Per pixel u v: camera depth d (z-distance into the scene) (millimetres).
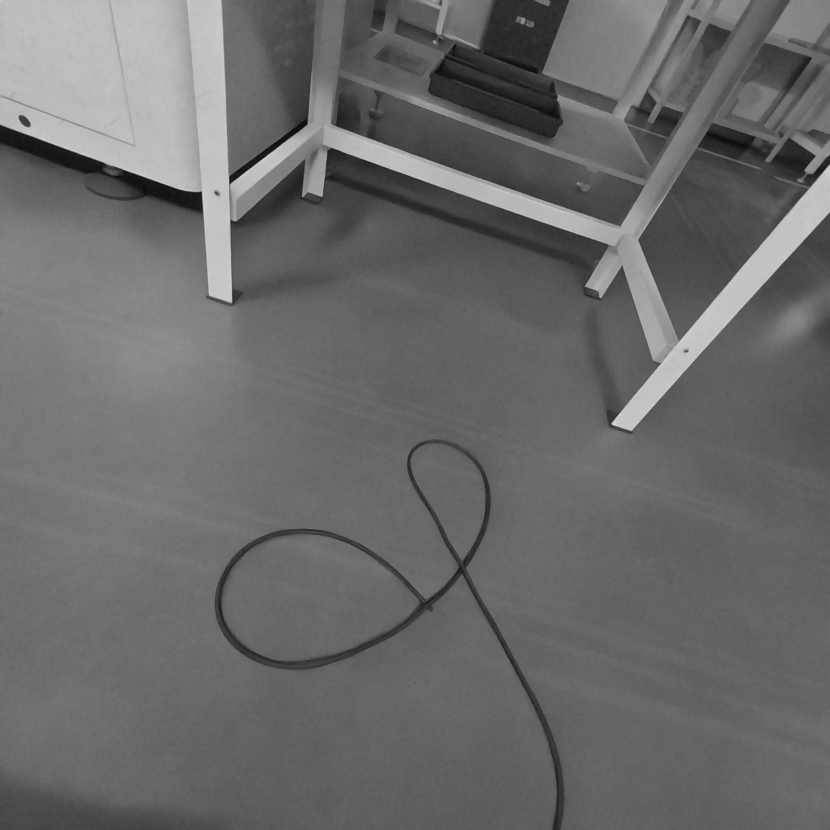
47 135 920
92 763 420
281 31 1083
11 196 925
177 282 884
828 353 1435
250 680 487
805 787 566
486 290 1176
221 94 652
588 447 871
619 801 503
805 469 999
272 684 489
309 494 650
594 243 1581
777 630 703
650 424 970
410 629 562
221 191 740
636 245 1137
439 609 588
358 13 1621
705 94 1013
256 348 820
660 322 888
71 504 561
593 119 1639
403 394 838
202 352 780
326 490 662
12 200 917
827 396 1246
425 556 632
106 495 578
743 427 1049
